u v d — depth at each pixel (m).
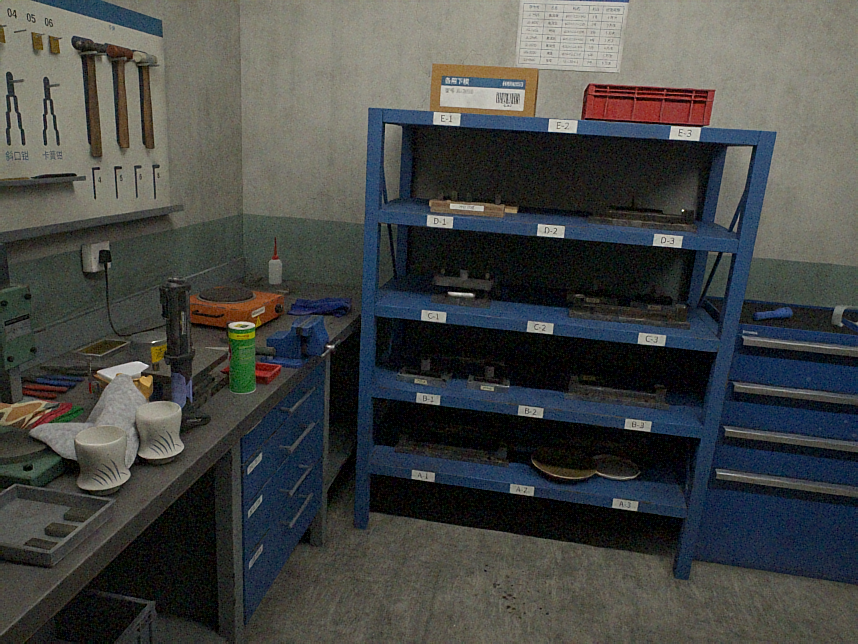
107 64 1.966
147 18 2.132
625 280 2.792
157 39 2.197
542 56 2.617
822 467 2.390
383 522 2.685
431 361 2.776
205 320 2.211
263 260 3.049
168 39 2.287
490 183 2.784
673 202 2.679
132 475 1.276
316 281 3.032
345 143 2.844
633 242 2.163
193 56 2.456
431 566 2.428
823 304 2.682
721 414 2.402
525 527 2.715
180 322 1.410
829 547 2.463
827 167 2.550
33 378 1.684
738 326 2.176
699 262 2.671
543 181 2.745
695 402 2.509
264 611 2.147
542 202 2.767
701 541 2.544
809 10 2.426
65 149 1.832
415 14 2.661
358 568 2.390
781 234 2.641
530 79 2.190
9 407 1.462
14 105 1.642
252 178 2.956
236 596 1.731
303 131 2.862
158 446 1.302
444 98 2.252
